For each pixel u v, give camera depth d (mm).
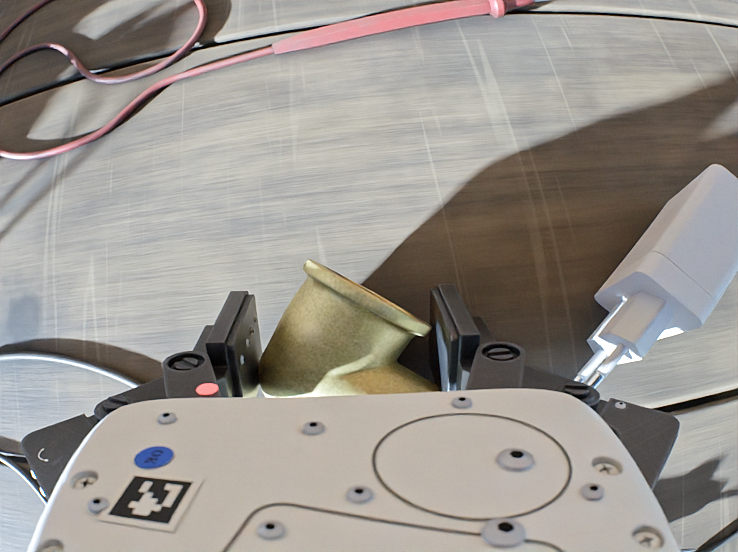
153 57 233
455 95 213
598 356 169
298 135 212
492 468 78
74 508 68
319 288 159
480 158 205
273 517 67
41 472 95
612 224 196
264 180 208
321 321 155
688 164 200
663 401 179
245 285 198
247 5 234
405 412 97
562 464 79
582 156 204
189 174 211
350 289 151
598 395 121
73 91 229
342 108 214
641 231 195
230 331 143
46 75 234
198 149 214
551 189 201
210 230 205
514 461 78
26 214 213
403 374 162
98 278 203
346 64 220
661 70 213
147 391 126
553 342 187
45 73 235
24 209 214
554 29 220
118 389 191
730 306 185
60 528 63
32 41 243
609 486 73
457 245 197
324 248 200
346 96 216
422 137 209
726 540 158
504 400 101
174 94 222
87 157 218
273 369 159
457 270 195
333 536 64
